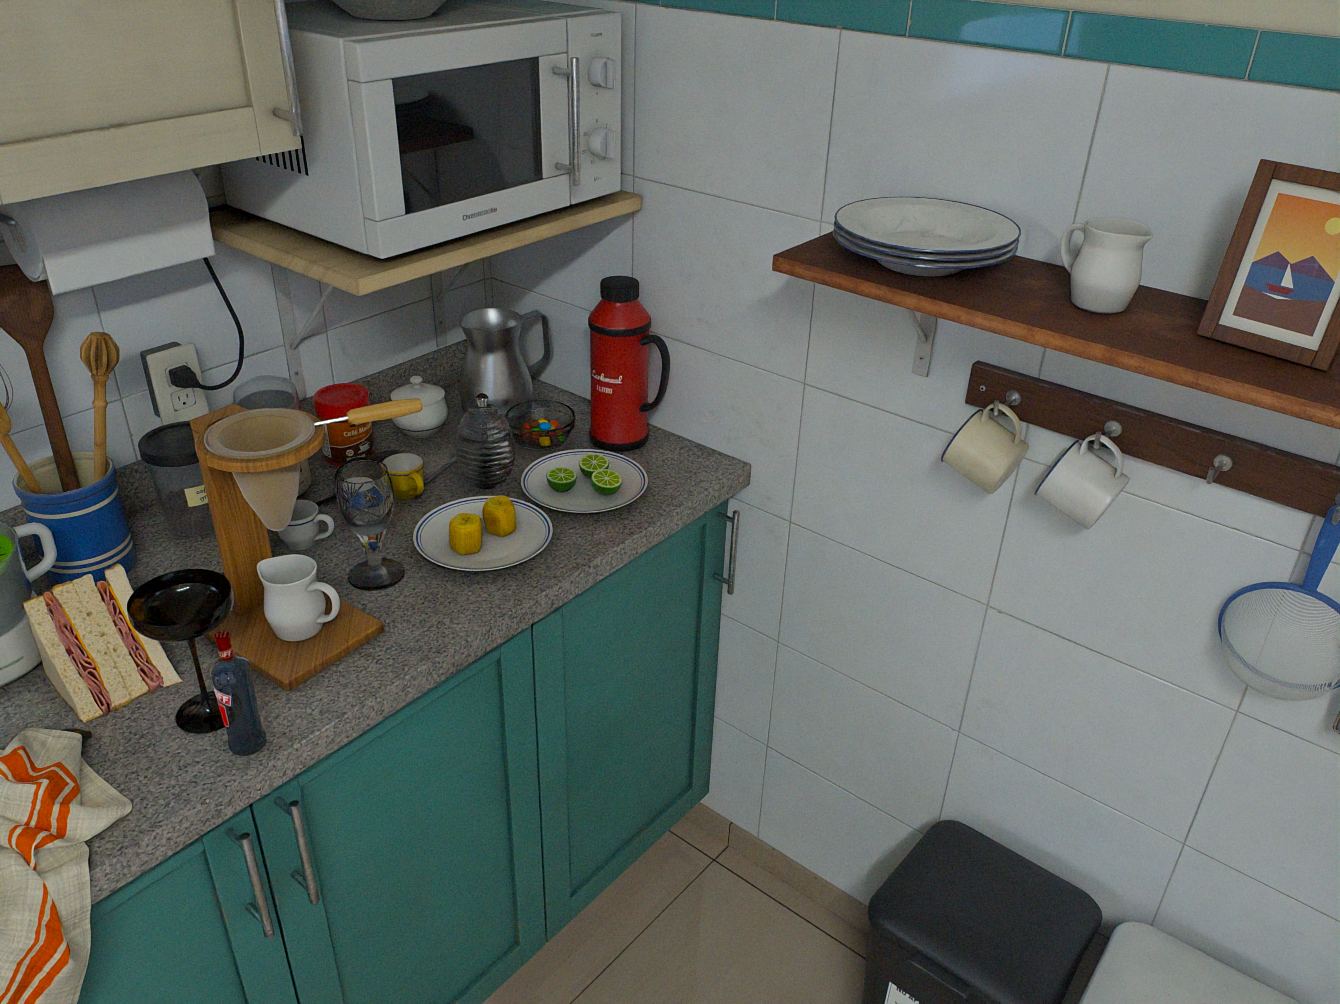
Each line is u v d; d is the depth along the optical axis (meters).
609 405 1.769
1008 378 1.417
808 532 1.773
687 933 2.059
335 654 1.321
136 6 1.095
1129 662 1.488
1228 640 1.308
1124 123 1.225
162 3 1.113
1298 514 1.269
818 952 2.030
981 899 1.596
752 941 2.047
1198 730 1.461
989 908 1.582
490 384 1.852
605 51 1.539
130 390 1.560
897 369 1.543
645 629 1.803
